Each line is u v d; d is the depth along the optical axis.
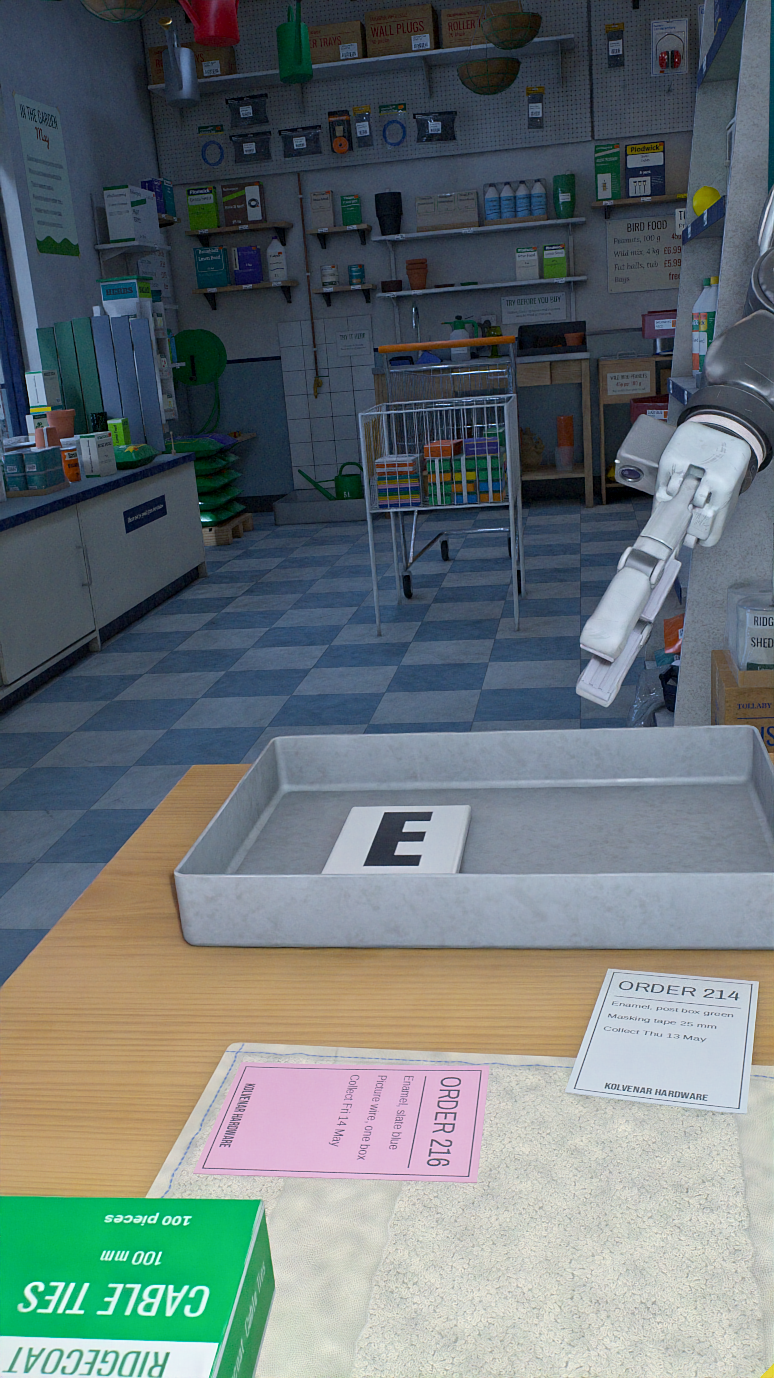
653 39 6.397
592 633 0.462
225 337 7.401
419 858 0.621
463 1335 0.333
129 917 0.608
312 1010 0.510
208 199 6.978
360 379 7.348
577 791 0.713
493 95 6.719
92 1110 0.454
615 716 3.234
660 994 0.497
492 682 3.633
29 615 3.867
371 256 7.117
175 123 7.028
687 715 2.305
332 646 4.211
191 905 0.563
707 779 0.710
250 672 3.964
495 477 4.094
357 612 4.697
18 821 2.836
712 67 2.576
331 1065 0.462
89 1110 0.454
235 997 0.526
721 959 0.524
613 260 6.910
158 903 0.621
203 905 0.562
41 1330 0.302
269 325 7.337
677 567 0.524
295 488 7.628
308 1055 0.471
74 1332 0.300
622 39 6.373
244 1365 0.314
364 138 6.715
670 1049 0.455
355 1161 0.406
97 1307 0.308
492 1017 0.494
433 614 4.562
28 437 5.130
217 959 0.560
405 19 6.420
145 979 0.547
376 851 0.634
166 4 6.750
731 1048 0.452
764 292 0.532
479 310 7.120
